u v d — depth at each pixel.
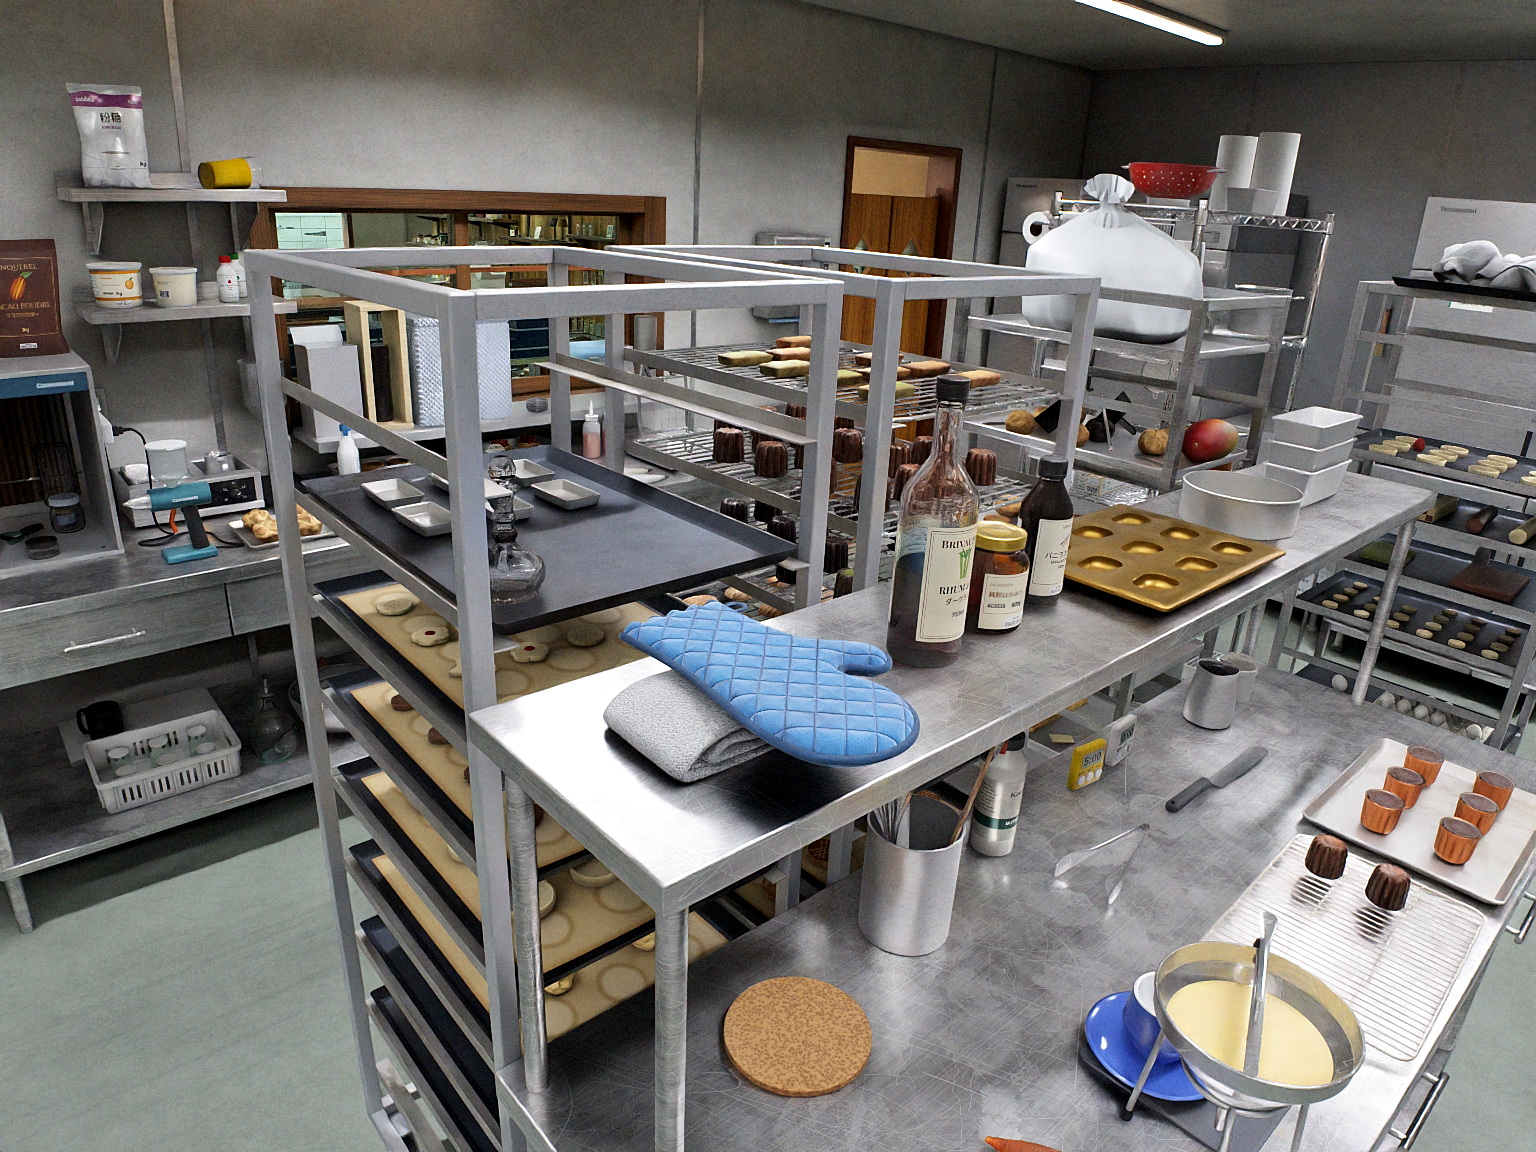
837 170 4.258
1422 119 4.165
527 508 1.298
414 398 3.132
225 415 2.939
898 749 0.744
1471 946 1.263
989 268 1.558
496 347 3.226
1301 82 4.502
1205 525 1.492
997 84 4.769
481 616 0.918
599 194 3.539
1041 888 1.379
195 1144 1.828
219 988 2.204
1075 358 1.477
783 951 1.243
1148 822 1.540
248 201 2.571
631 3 3.396
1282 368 4.857
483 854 1.008
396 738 1.358
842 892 1.356
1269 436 4.364
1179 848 1.478
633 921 1.262
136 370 2.743
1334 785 1.633
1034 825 1.522
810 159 4.141
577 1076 1.048
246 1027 2.105
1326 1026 0.887
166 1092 1.932
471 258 1.414
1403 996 1.195
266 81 2.735
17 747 2.724
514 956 1.191
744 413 1.238
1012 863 1.431
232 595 2.413
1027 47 4.633
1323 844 1.389
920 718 0.908
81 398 2.410
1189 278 2.145
